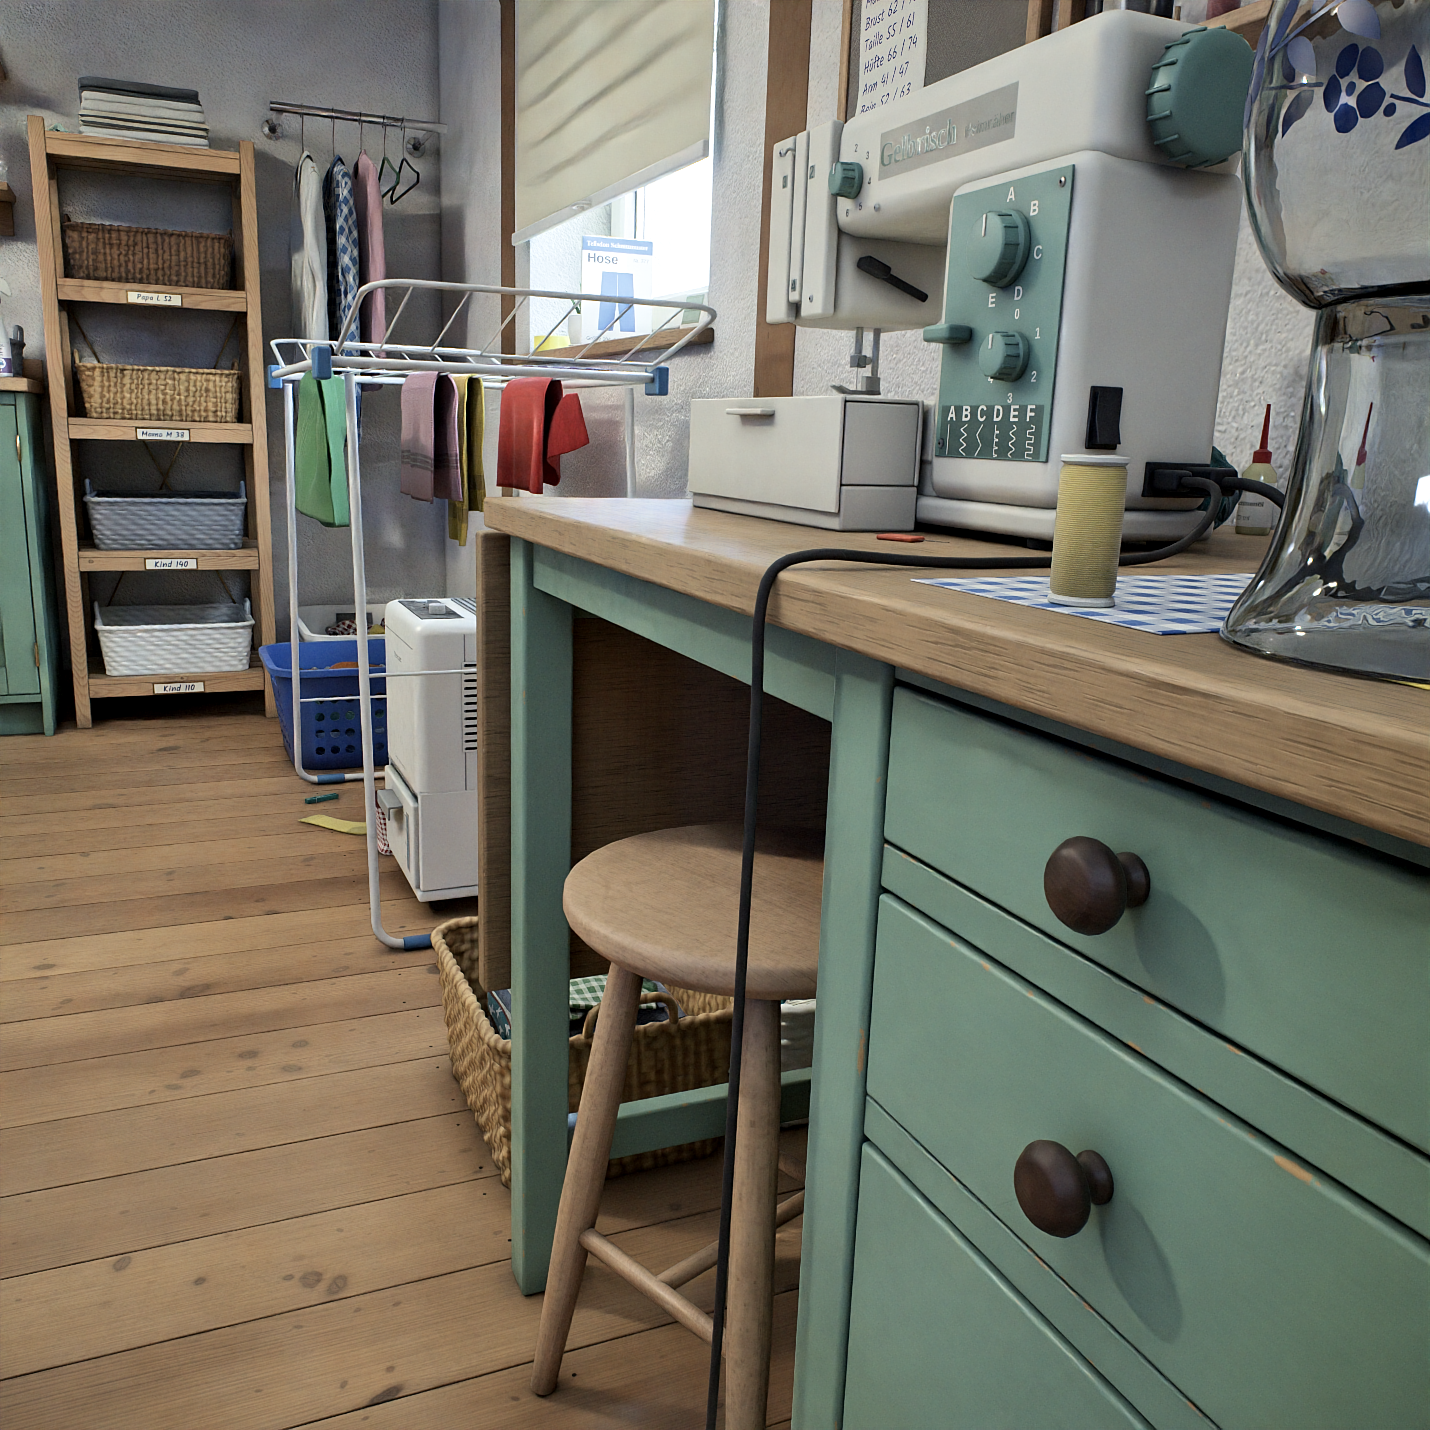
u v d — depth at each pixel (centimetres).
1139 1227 39.8
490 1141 138.0
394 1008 175.0
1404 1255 31.0
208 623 331.2
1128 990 39.9
